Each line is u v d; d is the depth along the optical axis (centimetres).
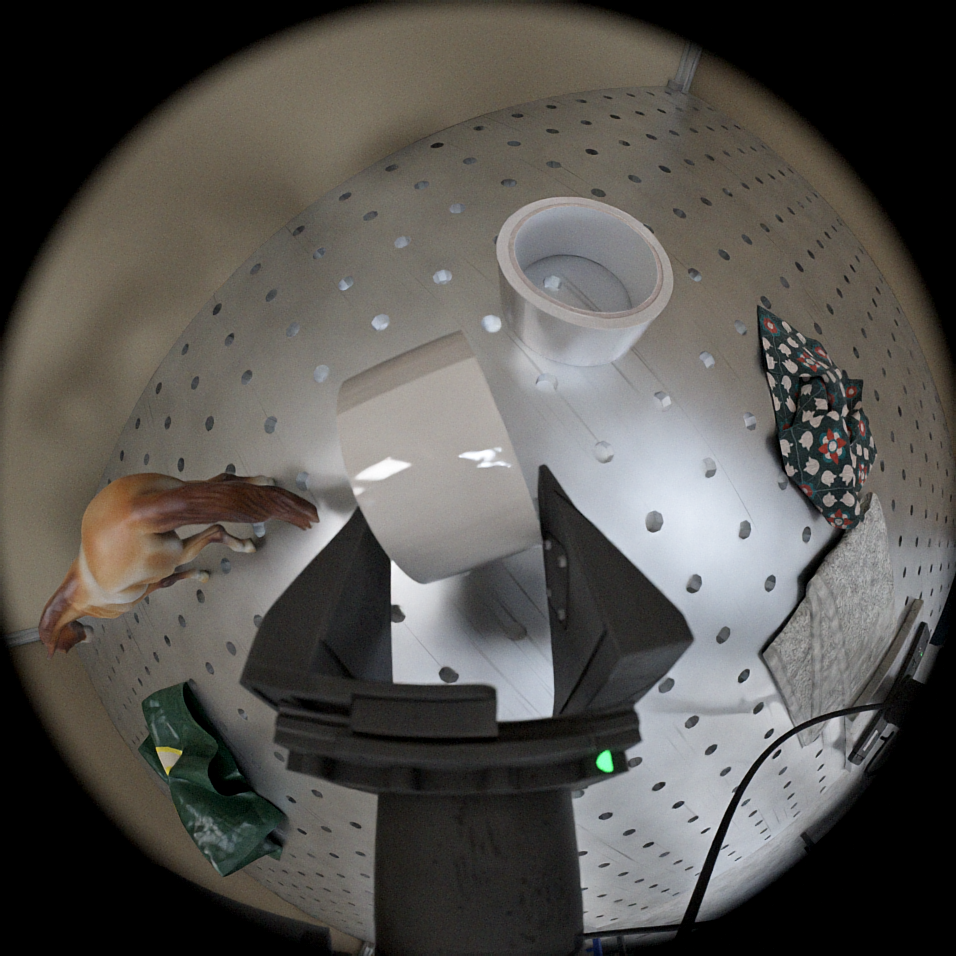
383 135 18.0
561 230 16.1
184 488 10.3
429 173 20.0
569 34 9.6
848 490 12.6
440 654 18.7
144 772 23.0
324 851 19.3
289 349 20.5
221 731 20.7
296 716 5.7
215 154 10.3
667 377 17.8
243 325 21.1
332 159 17.8
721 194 17.3
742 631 16.7
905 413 14.0
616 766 5.2
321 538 19.7
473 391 9.5
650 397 17.9
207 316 21.8
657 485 17.8
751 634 16.5
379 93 13.2
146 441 22.3
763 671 16.2
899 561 13.9
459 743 5.4
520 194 19.2
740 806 15.0
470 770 5.5
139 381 21.4
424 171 20.1
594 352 16.3
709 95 15.2
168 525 10.1
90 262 8.5
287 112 10.8
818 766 13.6
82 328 11.6
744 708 16.2
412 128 18.6
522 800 5.4
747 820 14.5
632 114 18.3
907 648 11.0
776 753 15.5
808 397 15.0
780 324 16.5
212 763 19.4
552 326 14.8
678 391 17.7
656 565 17.6
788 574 16.3
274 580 20.0
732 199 17.1
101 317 12.9
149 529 9.5
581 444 18.3
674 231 17.9
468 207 19.5
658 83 17.2
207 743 19.7
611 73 15.8
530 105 19.5
